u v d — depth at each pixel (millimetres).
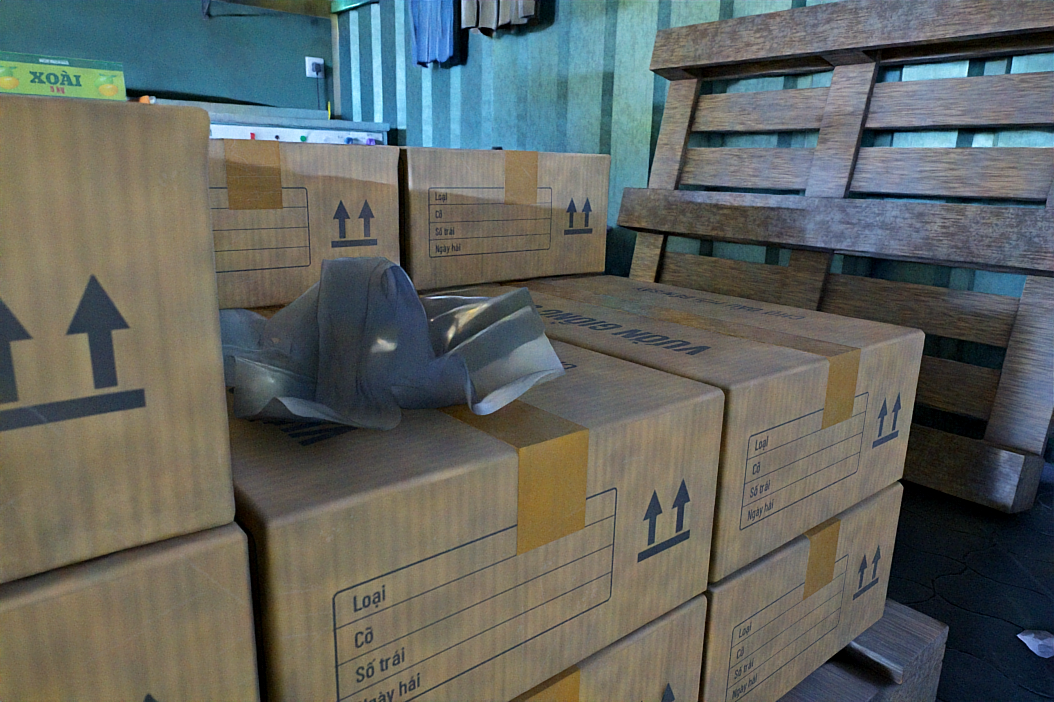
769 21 1601
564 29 2286
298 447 354
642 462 424
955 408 1360
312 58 3329
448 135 2822
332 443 360
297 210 676
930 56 1447
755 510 524
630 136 2121
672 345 577
